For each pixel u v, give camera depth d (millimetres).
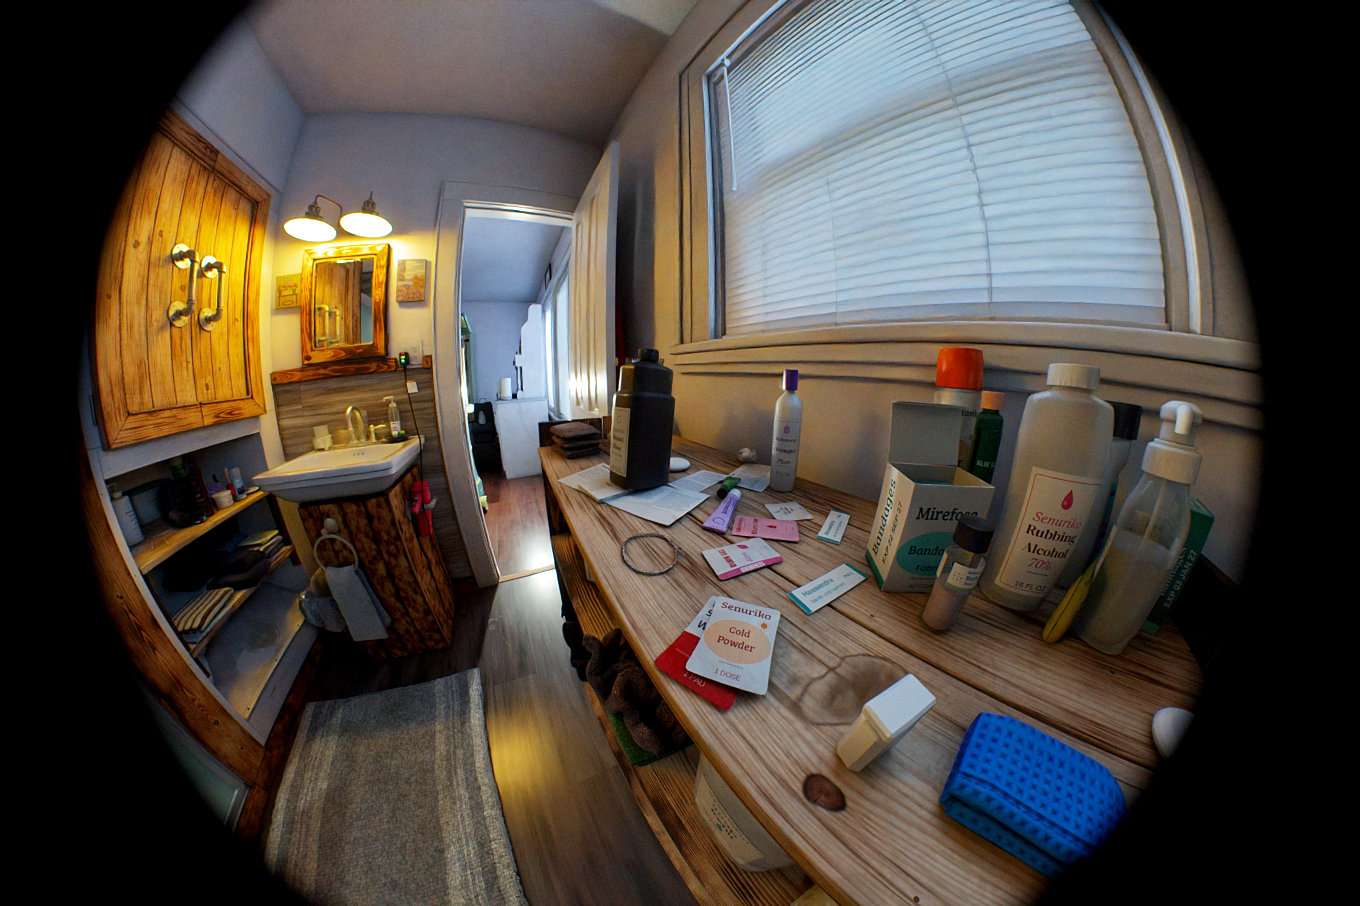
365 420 854
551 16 412
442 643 814
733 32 349
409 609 736
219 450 363
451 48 411
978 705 68
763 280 512
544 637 1006
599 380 955
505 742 535
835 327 364
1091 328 101
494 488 2587
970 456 184
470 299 3832
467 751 460
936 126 183
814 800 57
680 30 506
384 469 640
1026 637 88
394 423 889
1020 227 151
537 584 1343
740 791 68
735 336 588
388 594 688
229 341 319
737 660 131
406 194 756
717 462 535
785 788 65
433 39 343
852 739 68
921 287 276
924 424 195
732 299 593
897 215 276
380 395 882
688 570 230
